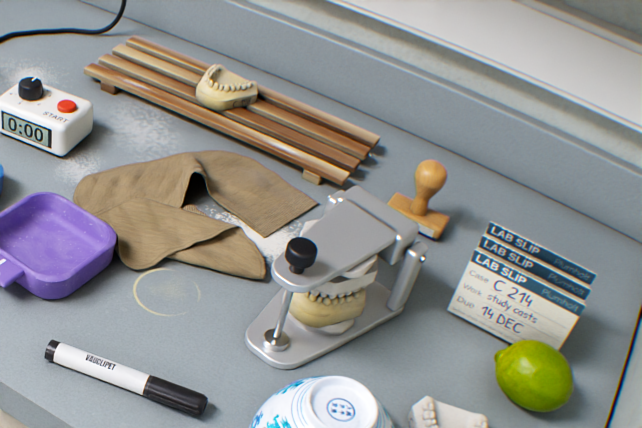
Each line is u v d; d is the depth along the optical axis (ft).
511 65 2.672
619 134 2.644
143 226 2.684
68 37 3.507
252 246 2.584
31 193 2.805
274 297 2.476
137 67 3.232
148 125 3.083
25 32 3.494
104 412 2.220
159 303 2.485
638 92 2.435
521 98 2.810
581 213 2.849
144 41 3.372
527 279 2.223
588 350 2.403
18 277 2.425
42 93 2.933
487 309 2.366
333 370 2.331
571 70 2.544
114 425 2.194
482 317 2.393
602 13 2.449
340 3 2.952
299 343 2.359
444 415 2.179
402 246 2.275
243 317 2.456
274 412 2.073
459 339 2.420
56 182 2.846
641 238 2.738
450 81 2.938
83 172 2.886
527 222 2.798
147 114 3.131
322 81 3.226
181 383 2.290
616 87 2.475
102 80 3.200
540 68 2.610
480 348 2.398
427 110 3.014
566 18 2.463
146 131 3.057
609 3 2.415
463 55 2.858
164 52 3.317
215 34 3.403
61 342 2.377
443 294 2.544
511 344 2.412
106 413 2.218
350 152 2.931
